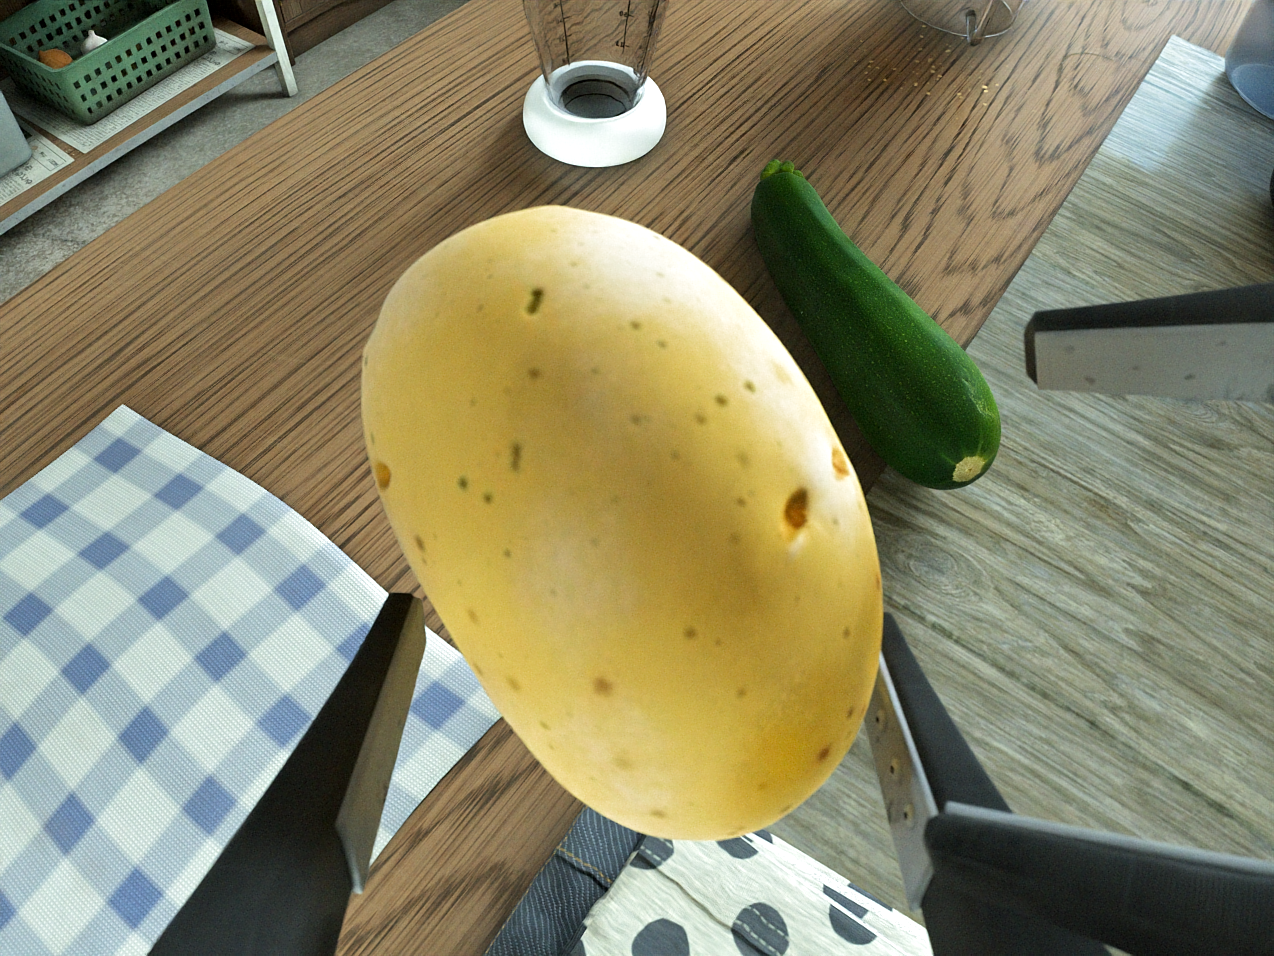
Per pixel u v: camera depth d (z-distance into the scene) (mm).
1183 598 323
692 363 89
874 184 449
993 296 409
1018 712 297
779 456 90
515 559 88
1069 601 321
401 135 458
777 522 88
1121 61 531
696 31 522
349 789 88
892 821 100
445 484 91
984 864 65
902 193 446
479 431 88
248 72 1506
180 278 399
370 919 259
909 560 328
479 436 88
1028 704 299
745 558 86
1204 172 467
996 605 319
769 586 87
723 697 87
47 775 276
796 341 389
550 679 90
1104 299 407
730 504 86
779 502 89
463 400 89
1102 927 62
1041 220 440
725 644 86
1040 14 556
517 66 496
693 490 86
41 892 257
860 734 292
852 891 253
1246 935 54
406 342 94
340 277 401
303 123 463
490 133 461
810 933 236
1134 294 410
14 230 1408
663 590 85
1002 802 90
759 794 94
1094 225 436
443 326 92
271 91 1623
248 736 287
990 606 319
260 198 429
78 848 265
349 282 399
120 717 288
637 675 87
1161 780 285
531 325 89
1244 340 87
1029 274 414
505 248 94
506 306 90
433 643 307
